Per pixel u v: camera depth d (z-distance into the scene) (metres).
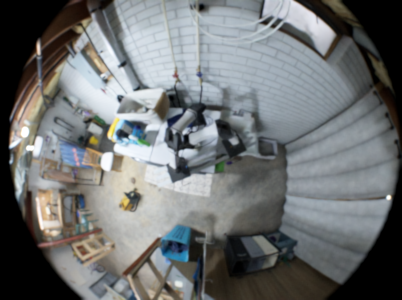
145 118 0.735
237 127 1.325
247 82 0.764
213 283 0.387
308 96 0.601
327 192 0.547
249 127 1.226
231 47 0.482
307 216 0.719
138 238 1.188
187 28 0.365
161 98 0.733
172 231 1.092
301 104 0.744
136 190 1.611
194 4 0.190
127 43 0.383
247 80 0.746
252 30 0.314
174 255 0.792
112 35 0.226
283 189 1.533
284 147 1.870
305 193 0.966
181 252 0.876
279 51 0.379
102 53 0.358
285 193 1.495
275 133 1.524
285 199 1.446
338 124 0.491
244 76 0.710
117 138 0.737
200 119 0.670
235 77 0.749
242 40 0.407
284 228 1.084
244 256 0.672
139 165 1.809
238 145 0.724
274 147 1.736
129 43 0.392
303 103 0.716
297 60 0.363
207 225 1.387
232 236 1.194
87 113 1.255
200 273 0.447
